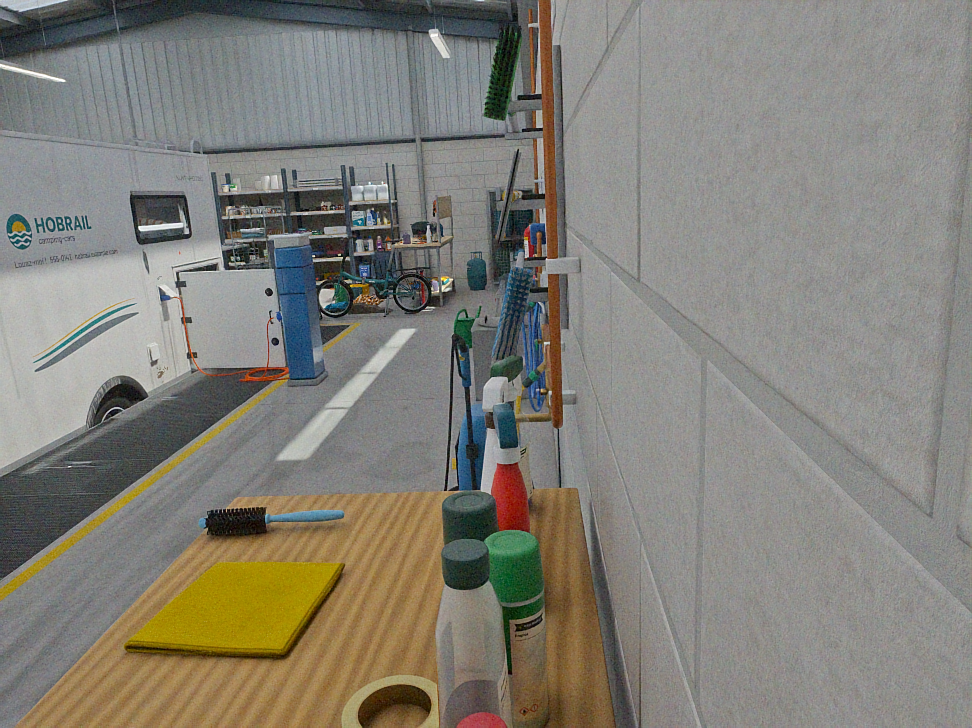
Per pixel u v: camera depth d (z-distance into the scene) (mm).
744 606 317
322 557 1102
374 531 1180
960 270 149
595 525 1187
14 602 2736
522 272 1441
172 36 12129
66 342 4870
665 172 462
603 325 922
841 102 200
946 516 158
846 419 205
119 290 5517
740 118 295
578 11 1130
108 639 918
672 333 461
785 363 253
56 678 2271
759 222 276
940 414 158
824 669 228
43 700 808
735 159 304
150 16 11913
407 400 5214
